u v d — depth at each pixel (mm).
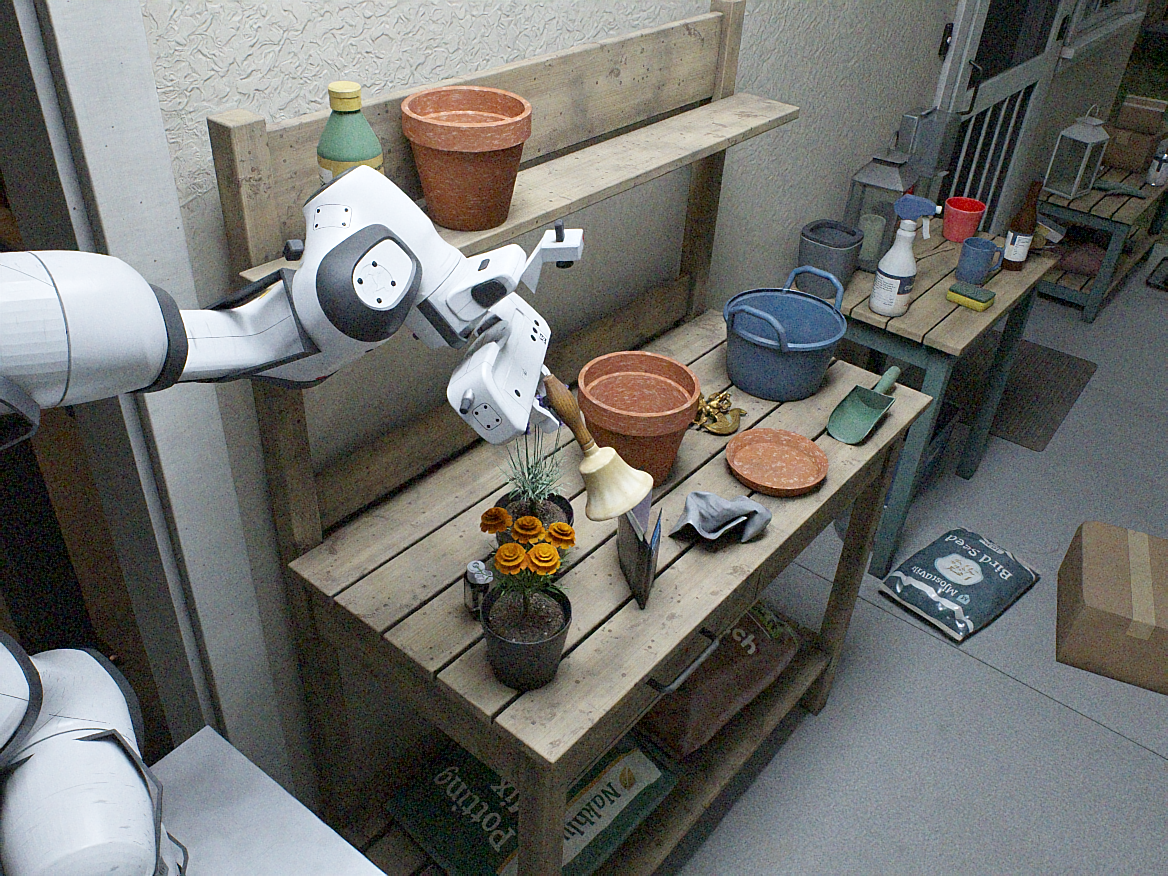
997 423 3309
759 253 2305
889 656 2433
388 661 1353
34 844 725
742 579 1380
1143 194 3858
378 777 1851
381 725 1865
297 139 1116
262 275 1103
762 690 2010
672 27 1579
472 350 993
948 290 2388
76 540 2632
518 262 930
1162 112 4011
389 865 1710
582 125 1502
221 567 1351
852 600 2069
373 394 1479
